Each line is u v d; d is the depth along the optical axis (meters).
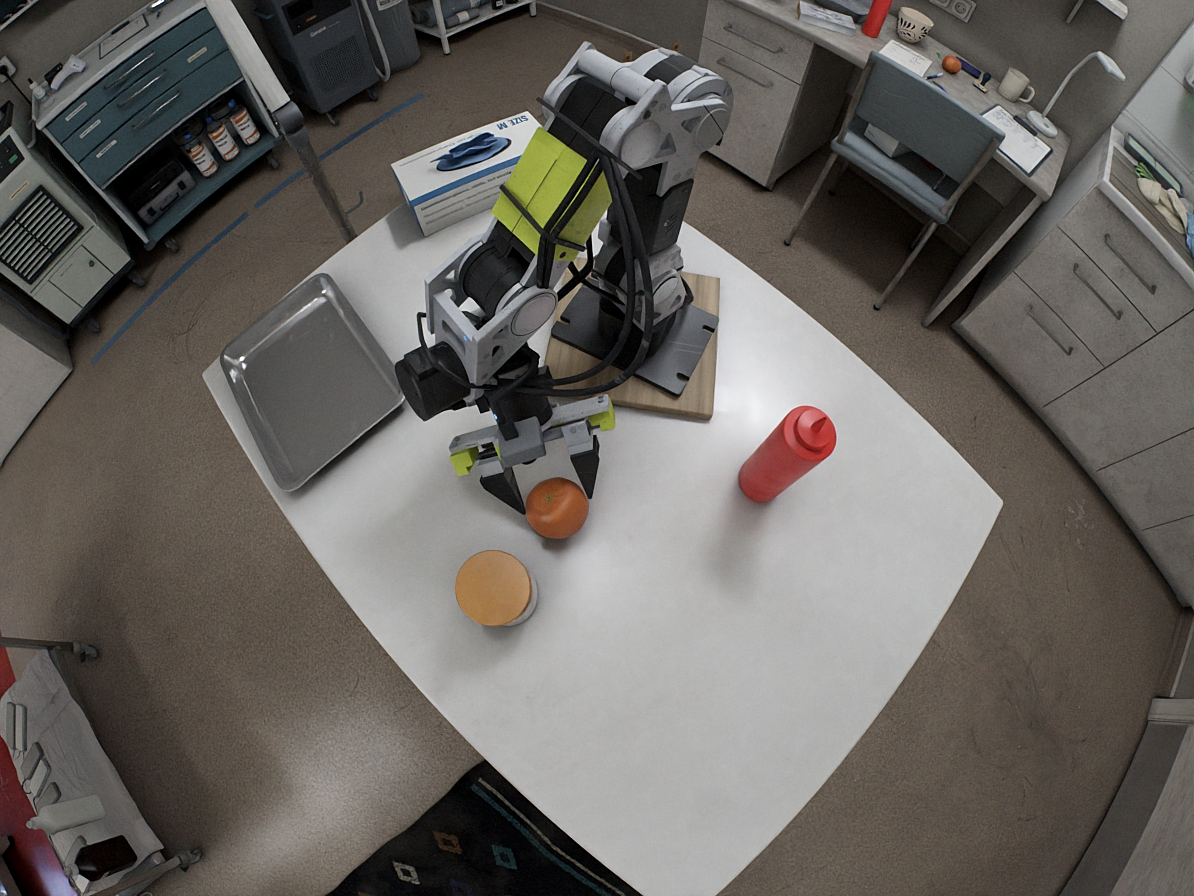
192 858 0.959
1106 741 1.095
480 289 0.374
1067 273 1.038
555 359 0.630
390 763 1.166
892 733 1.180
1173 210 0.733
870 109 1.092
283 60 1.681
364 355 0.649
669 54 0.302
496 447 0.482
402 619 0.542
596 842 0.461
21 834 0.912
